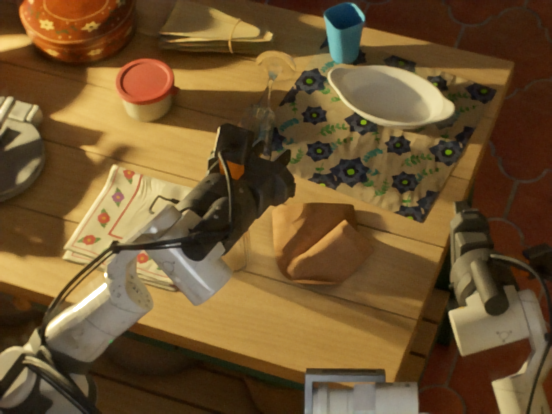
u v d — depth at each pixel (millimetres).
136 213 2175
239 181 1663
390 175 2208
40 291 2089
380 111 2284
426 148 2242
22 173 2202
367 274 2084
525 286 3074
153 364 2656
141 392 2674
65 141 2287
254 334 2023
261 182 1691
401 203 2170
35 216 2185
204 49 2393
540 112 3414
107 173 2237
